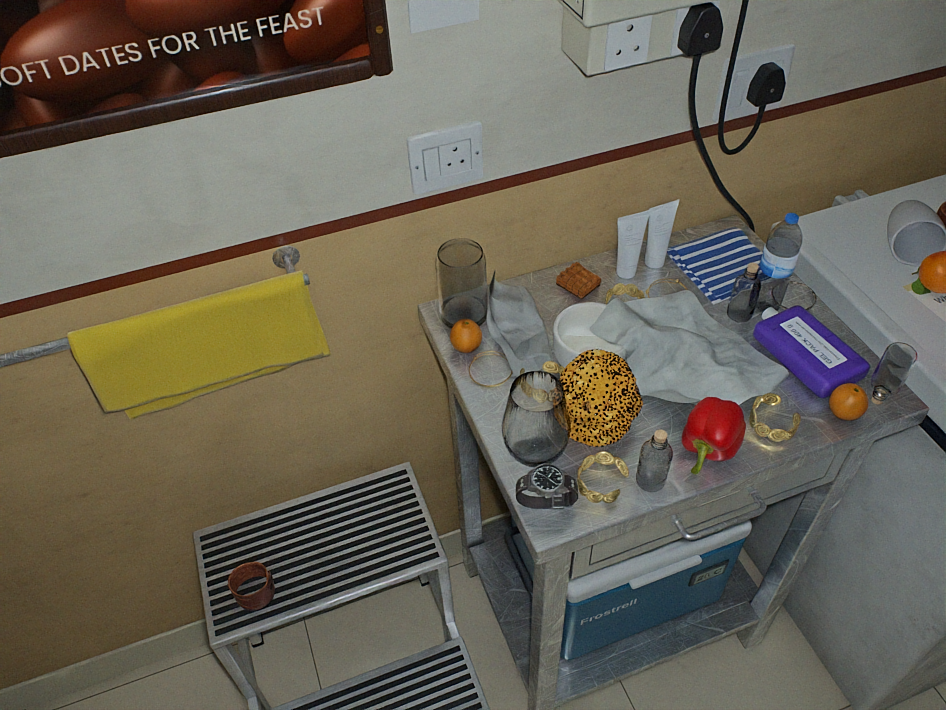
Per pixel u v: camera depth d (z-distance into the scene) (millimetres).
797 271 1379
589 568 1143
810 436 1082
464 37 1010
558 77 1101
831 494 1278
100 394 1094
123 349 1056
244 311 1094
